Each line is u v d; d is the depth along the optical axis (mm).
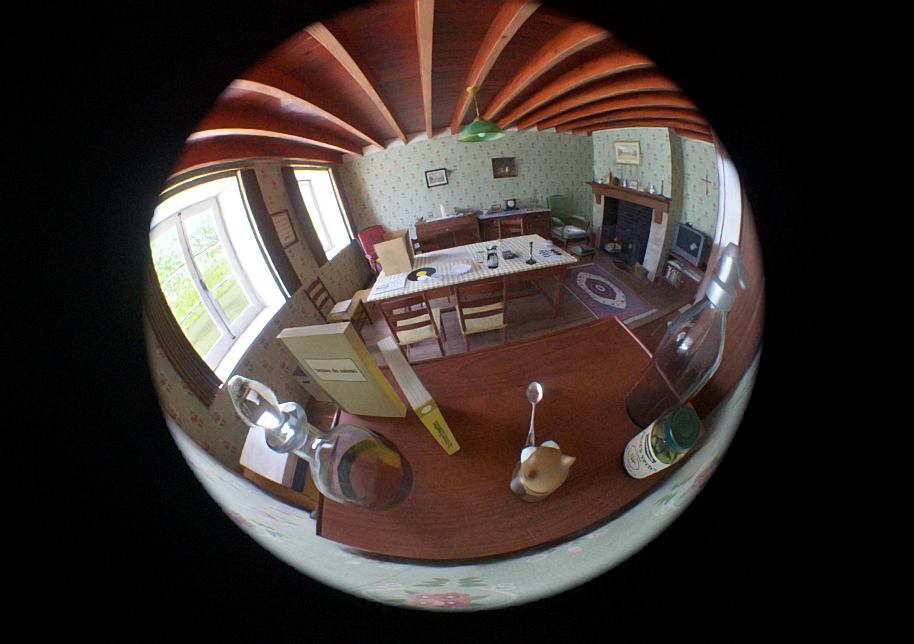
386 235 2197
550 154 3106
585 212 3808
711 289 96
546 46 504
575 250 3105
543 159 3168
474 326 1633
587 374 315
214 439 443
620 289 2315
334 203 2862
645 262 2357
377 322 2696
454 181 3345
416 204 3515
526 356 386
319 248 2178
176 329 389
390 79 950
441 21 339
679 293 1903
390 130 2320
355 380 253
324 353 223
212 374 615
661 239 1916
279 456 506
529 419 277
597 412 251
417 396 170
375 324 2664
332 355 224
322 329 212
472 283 1777
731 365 132
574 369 333
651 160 1557
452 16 294
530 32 391
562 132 2829
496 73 1041
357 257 3507
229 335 1086
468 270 1739
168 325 308
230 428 631
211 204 828
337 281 2691
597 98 1012
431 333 1653
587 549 61
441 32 452
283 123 869
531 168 3271
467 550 125
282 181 1538
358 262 3523
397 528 156
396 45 522
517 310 2400
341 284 2796
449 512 177
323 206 2852
